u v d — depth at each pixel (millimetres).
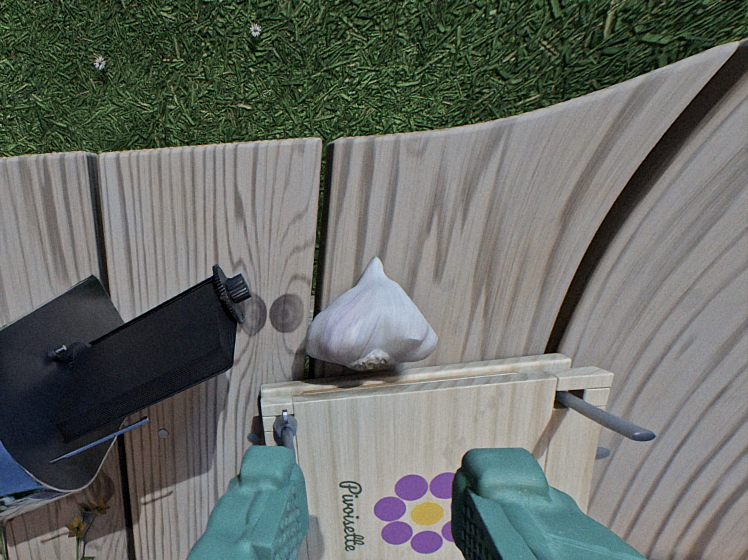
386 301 257
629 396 297
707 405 295
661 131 251
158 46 863
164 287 319
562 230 267
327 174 290
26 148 977
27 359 208
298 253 295
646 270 271
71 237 317
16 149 981
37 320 229
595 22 782
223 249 302
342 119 858
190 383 174
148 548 418
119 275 321
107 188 300
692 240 265
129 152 290
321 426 295
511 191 262
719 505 317
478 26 789
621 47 791
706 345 283
